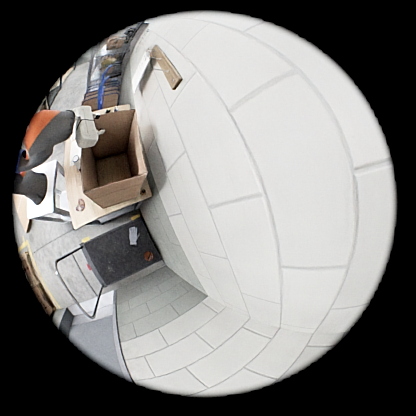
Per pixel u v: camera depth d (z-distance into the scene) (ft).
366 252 0.211
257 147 0.741
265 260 0.997
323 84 0.181
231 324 1.546
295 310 0.782
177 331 1.606
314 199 0.554
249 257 1.146
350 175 0.312
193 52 0.596
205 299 2.532
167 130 1.460
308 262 0.656
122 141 1.931
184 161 1.411
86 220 1.736
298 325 0.729
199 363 0.722
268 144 0.674
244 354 0.757
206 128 0.995
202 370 0.547
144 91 1.624
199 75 0.749
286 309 0.889
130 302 2.797
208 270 1.974
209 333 1.448
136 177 1.307
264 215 0.886
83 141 0.693
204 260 1.933
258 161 0.778
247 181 0.905
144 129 2.067
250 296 1.343
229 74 0.580
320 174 0.480
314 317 0.546
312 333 0.480
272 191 0.776
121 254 3.788
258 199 0.884
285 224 0.765
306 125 0.433
